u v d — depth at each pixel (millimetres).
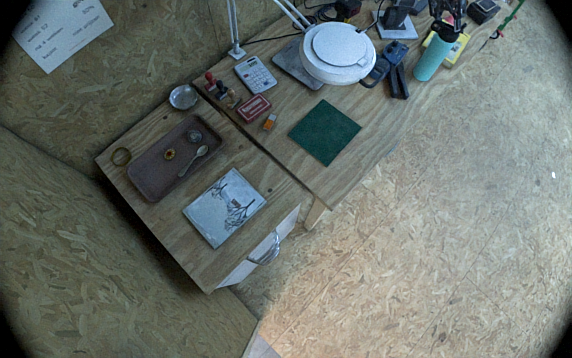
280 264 1548
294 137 925
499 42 2159
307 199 1672
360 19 1120
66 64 624
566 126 1911
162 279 798
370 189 1702
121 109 868
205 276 786
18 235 380
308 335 1434
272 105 972
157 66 860
